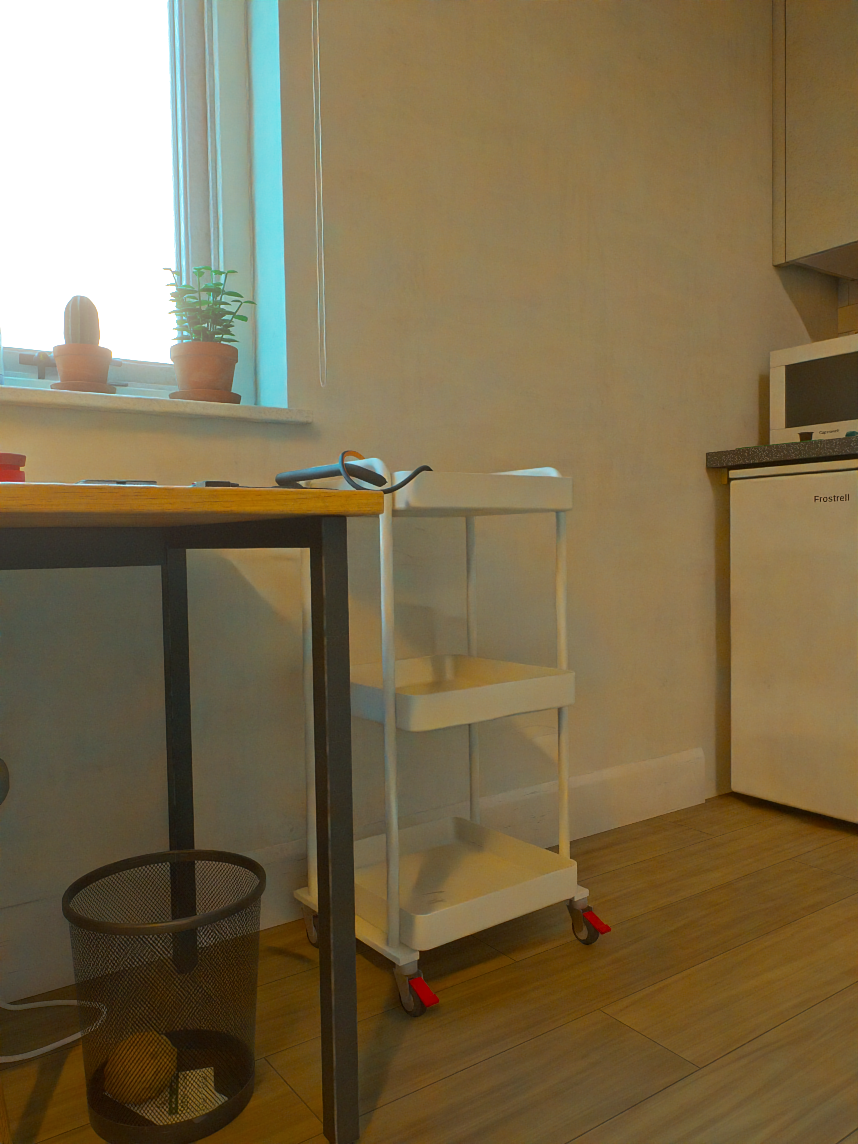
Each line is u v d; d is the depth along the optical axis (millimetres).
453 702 1300
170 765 1393
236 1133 1023
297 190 1587
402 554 1736
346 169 1643
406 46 1713
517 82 1875
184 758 1393
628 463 2099
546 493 1406
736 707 2218
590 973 1385
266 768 1579
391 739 1286
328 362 1631
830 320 2575
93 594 1400
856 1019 1240
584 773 2039
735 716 2222
